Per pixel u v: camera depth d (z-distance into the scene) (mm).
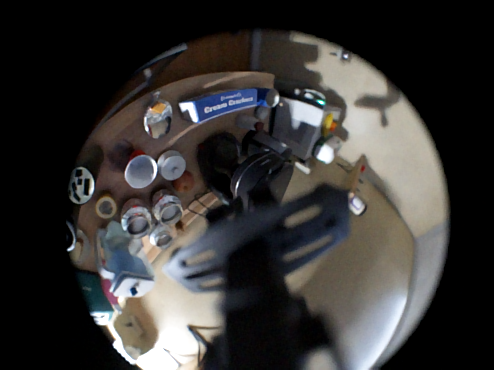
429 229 349
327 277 473
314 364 256
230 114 333
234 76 203
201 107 166
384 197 754
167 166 247
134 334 217
